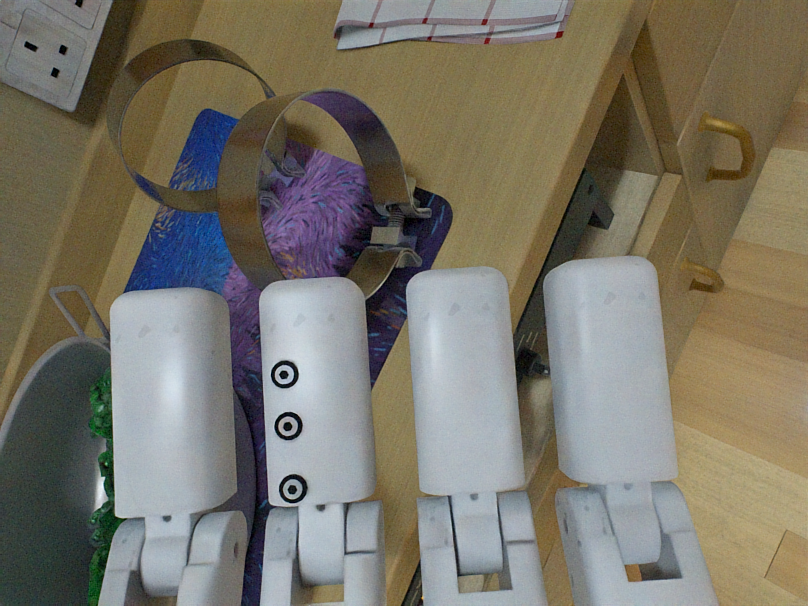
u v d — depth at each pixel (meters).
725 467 0.942
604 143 0.482
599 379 0.064
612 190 0.530
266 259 0.227
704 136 0.514
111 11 0.513
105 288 0.561
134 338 0.064
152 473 0.063
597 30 0.289
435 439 0.063
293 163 0.393
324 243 0.378
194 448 0.064
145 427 0.064
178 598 0.060
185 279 0.472
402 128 0.359
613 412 0.063
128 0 0.521
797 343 0.915
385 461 0.318
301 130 0.420
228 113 0.485
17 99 0.481
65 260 0.535
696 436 0.976
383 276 0.296
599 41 0.287
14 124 0.486
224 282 0.438
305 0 0.448
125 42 0.524
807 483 0.874
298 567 0.064
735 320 0.973
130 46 0.515
